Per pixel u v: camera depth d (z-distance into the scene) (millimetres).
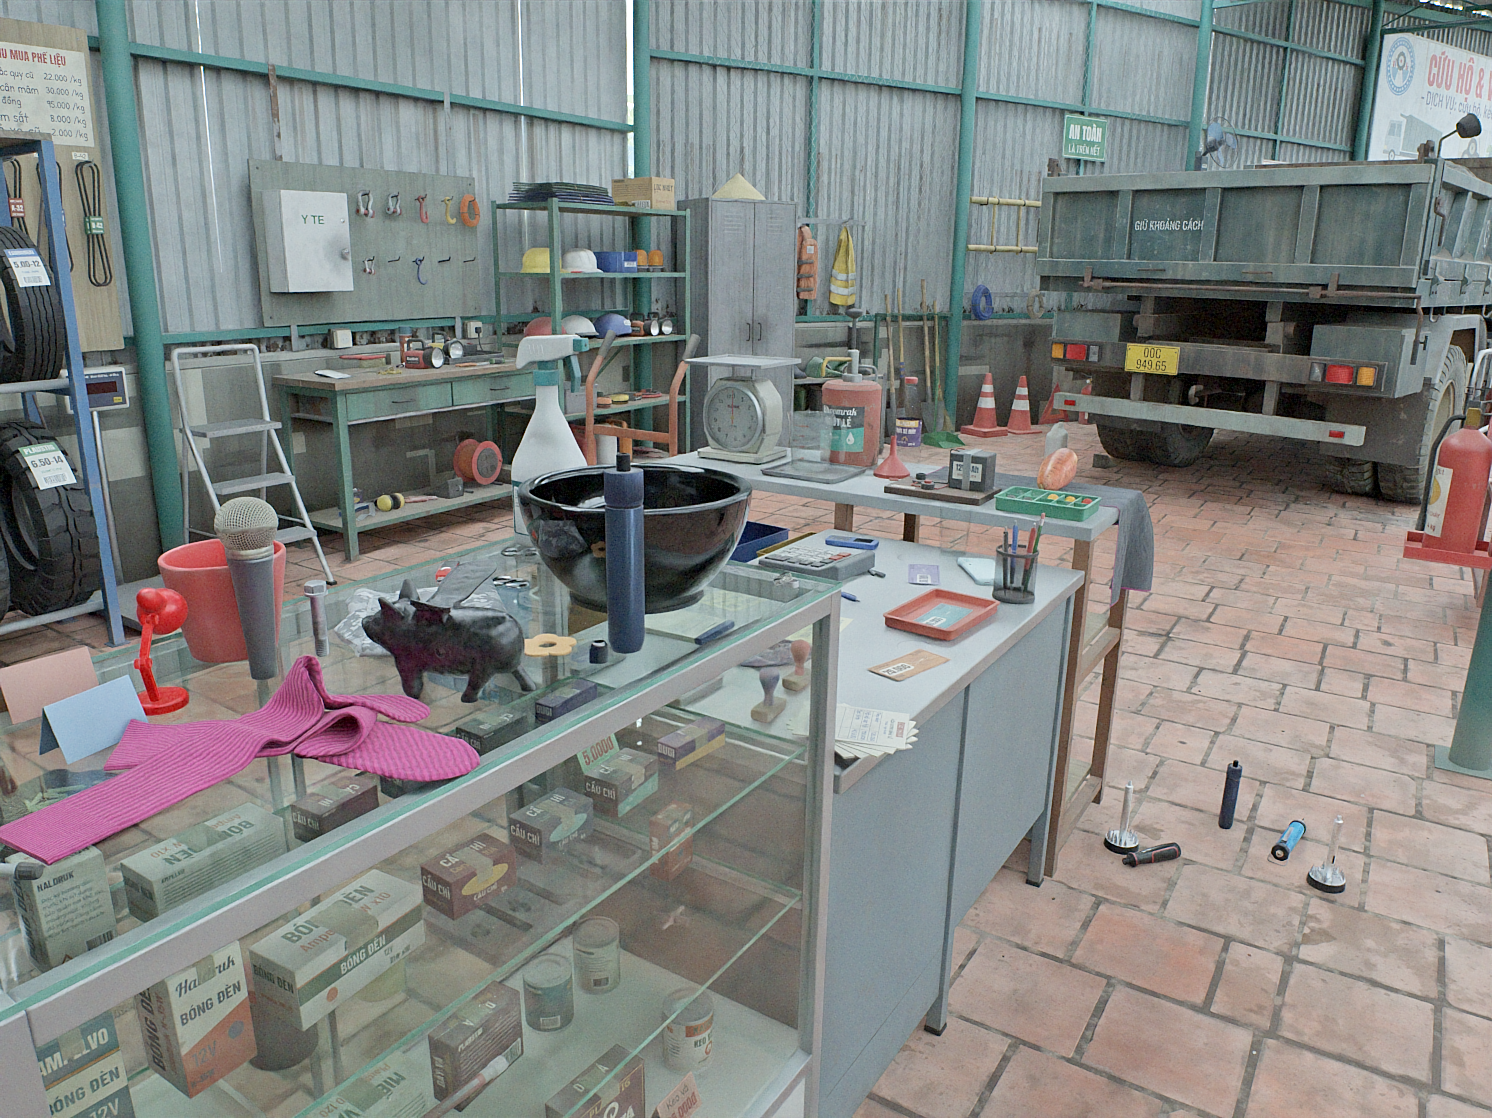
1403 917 2239
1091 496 2314
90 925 824
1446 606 4387
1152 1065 1820
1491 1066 1798
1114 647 2613
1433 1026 1906
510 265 6180
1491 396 7103
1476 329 6335
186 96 4443
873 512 5953
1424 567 4978
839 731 1342
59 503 3430
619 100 6734
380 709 800
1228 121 9257
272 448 4981
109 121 4056
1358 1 10317
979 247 8442
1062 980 2047
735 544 1098
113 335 4255
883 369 8325
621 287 7056
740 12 7080
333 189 5000
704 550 1044
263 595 877
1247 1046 1862
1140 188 5917
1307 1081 1776
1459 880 2376
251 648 888
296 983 759
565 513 1009
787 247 7060
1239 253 5648
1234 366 5840
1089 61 8656
